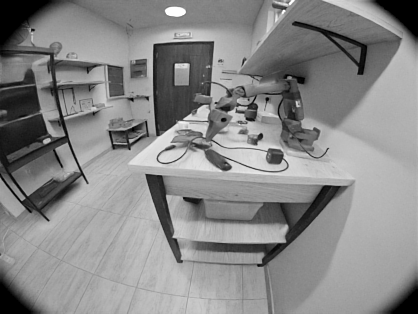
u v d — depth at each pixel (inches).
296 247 21.56
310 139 17.34
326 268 13.00
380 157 9.78
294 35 11.67
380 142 9.76
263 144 20.24
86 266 26.13
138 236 38.72
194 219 26.82
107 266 27.87
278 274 23.97
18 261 18.64
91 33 45.06
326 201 15.93
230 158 15.64
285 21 8.89
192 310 20.81
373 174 10.50
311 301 12.09
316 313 9.92
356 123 12.86
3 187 26.35
